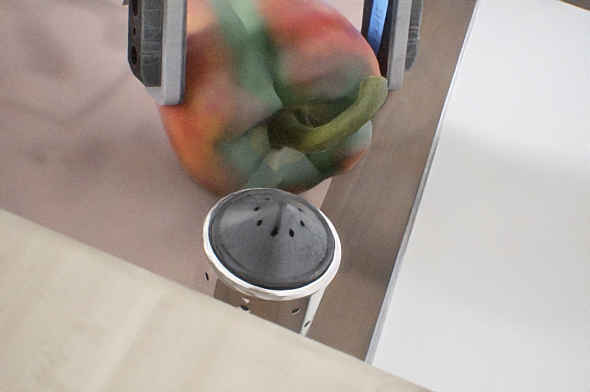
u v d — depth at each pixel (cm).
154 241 43.6
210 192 42.8
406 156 49.2
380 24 43.2
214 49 40.8
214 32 41.3
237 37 41.3
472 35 53.7
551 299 44.6
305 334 35.8
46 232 12.4
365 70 41.8
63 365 11.3
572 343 43.4
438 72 53.0
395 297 43.1
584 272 45.8
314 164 44.2
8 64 47.7
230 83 40.4
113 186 44.8
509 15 55.2
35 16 49.8
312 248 33.7
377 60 43.7
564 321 44.0
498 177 48.2
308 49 40.6
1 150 44.7
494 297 44.1
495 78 52.1
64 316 11.6
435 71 53.0
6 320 11.5
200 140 40.8
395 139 49.7
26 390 11.0
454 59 53.8
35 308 11.6
